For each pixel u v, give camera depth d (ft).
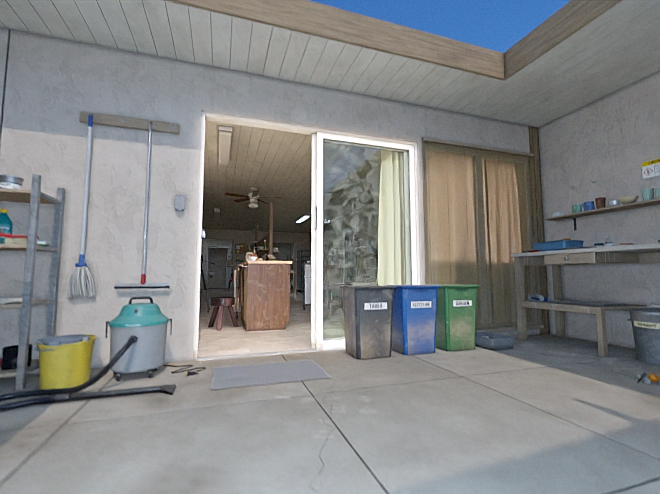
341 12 8.144
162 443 4.317
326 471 3.698
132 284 7.980
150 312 7.132
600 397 5.921
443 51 9.053
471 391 6.233
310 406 5.529
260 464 3.836
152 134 8.596
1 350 7.267
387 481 3.517
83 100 8.163
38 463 3.861
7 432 4.624
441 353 9.255
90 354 6.879
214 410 5.369
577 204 11.143
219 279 54.894
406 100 11.006
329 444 4.287
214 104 9.159
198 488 3.401
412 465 3.813
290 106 9.858
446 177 11.391
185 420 5.000
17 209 7.565
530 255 10.907
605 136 10.741
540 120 12.441
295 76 9.671
